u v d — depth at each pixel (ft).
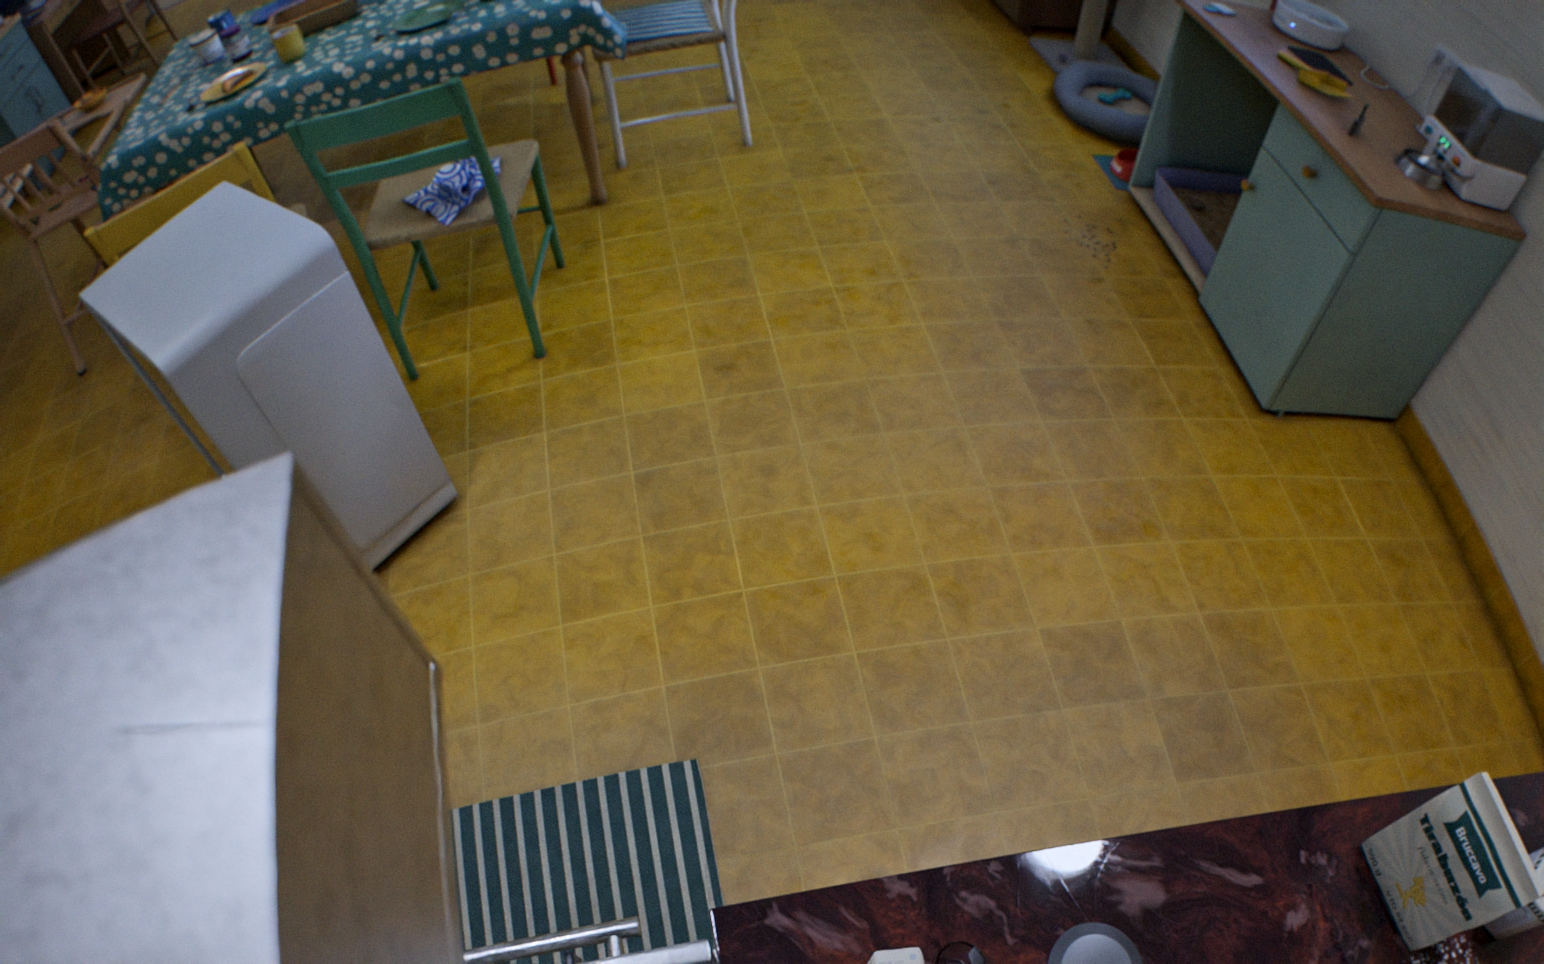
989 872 3.000
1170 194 6.907
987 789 6.168
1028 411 6.809
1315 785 6.186
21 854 0.246
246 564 0.314
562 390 6.879
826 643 6.374
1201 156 6.868
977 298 7.091
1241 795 6.166
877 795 6.160
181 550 0.299
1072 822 6.125
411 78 5.200
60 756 0.260
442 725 0.529
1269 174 5.256
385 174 4.731
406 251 7.372
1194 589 6.484
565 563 6.525
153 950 0.268
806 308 7.051
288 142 8.060
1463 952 2.946
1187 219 6.846
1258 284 6.082
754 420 6.779
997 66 8.095
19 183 5.078
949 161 7.572
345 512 5.723
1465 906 2.546
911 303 7.068
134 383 7.168
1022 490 6.642
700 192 7.445
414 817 0.460
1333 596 6.500
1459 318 5.398
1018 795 6.160
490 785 6.192
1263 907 2.977
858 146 7.623
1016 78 8.031
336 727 0.371
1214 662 6.364
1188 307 7.135
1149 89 7.592
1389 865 2.870
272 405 4.534
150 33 9.688
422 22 4.971
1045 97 7.937
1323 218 4.959
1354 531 6.636
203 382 4.019
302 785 0.332
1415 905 2.805
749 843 6.102
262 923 0.292
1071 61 8.057
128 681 0.279
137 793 0.275
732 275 7.153
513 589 6.488
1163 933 2.962
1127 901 2.982
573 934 3.529
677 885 6.032
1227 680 6.337
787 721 6.262
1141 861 3.007
